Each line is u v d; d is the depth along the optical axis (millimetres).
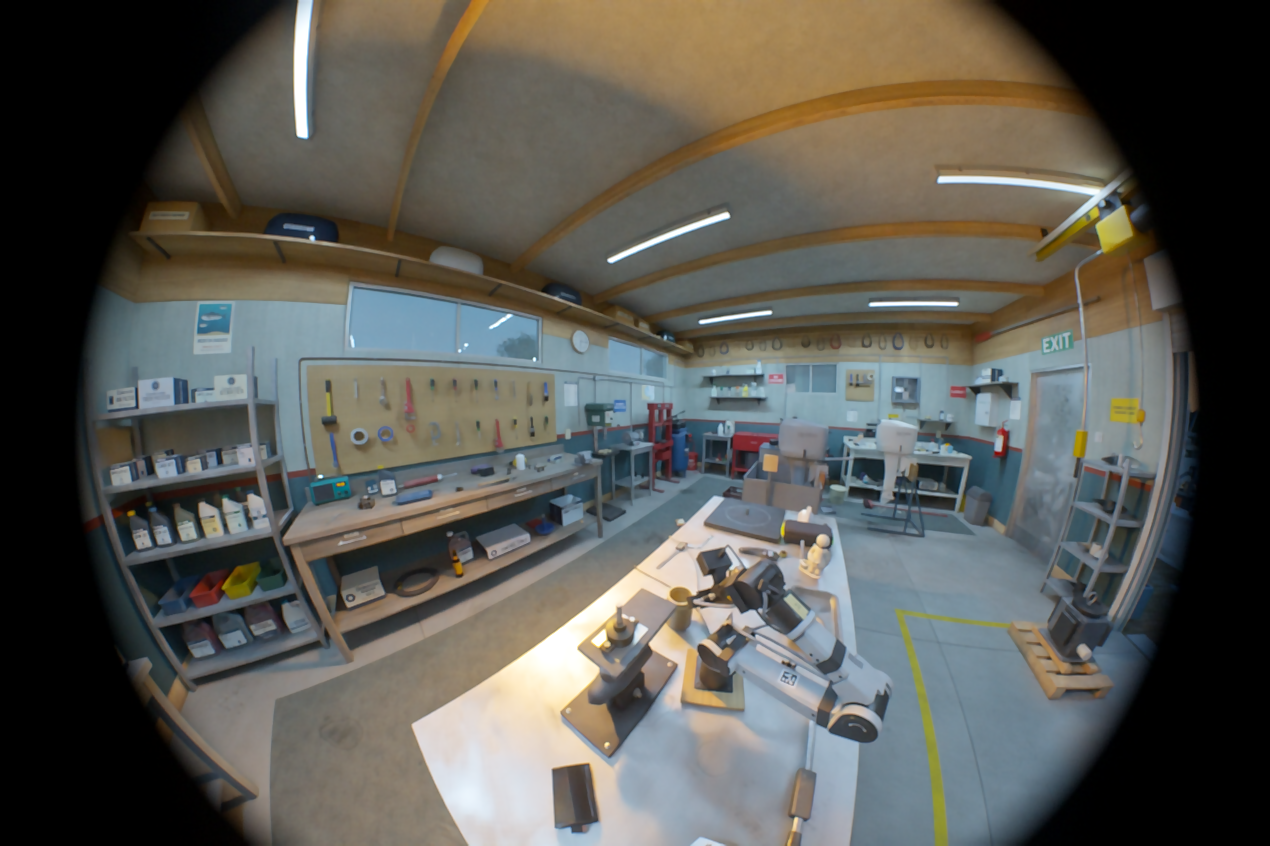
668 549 1009
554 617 1482
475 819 135
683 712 367
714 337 5015
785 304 3107
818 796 161
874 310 2747
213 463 444
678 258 2200
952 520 2083
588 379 3174
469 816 137
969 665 578
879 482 3214
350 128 419
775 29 292
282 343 815
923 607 1118
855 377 3510
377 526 1013
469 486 1615
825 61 353
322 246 779
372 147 578
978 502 1800
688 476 4866
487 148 855
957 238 979
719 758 267
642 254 2142
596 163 1084
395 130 553
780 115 649
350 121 387
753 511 1282
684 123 813
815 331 3829
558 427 2845
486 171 1012
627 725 336
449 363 1822
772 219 1491
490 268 1976
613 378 3570
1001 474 1641
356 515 976
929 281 1643
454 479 1751
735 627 422
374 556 1358
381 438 1388
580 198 1376
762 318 3787
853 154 760
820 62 365
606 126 837
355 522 908
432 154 779
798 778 194
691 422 5567
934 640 843
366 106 366
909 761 345
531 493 1877
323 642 739
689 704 384
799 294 2562
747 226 1623
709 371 5177
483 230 1561
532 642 1255
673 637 570
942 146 452
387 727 531
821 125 662
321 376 1051
